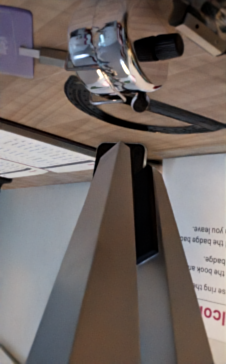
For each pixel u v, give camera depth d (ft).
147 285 0.271
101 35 0.483
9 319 3.486
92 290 0.197
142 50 0.504
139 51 0.497
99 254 0.220
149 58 0.522
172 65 0.758
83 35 0.499
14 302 3.453
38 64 0.844
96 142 1.494
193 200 1.403
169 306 0.242
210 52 0.407
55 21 0.650
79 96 1.002
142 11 0.500
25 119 1.308
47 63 0.779
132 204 0.284
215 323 1.282
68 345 0.168
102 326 0.186
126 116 1.128
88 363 0.165
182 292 0.261
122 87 0.532
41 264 3.103
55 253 2.925
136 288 0.226
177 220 1.457
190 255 1.395
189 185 1.422
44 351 0.182
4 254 3.935
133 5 0.479
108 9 0.478
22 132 1.409
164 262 0.270
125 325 0.199
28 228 3.496
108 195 0.267
